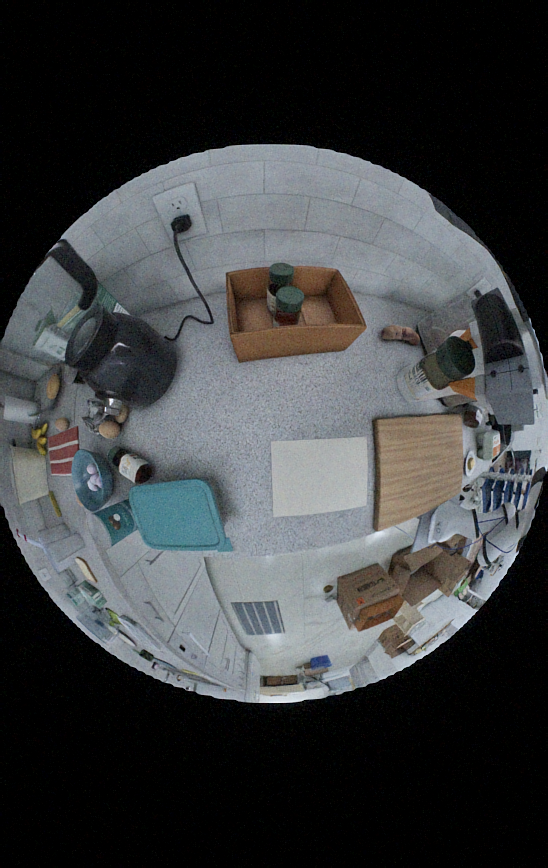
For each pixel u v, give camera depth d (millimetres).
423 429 285
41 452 243
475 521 242
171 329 314
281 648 938
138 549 460
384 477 274
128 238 109
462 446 283
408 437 282
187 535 207
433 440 283
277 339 245
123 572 327
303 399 303
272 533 279
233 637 845
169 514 209
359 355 315
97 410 269
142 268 192
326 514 284
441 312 220
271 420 298
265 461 292
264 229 175
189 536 207
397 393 309
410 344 324
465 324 166
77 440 281
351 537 279
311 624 1012
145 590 377
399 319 331
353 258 230
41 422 282
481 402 71
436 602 869
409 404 308
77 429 284
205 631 565
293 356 311
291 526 281
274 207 129
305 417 300
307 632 991
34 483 185
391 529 1140
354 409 303
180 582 639
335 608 1042
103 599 207
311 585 1082
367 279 284
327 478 289
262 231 179
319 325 223
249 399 301
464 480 292
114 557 325
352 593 846
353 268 258
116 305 204
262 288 283
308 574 1096
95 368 151
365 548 1123
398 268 224
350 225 150
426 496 271
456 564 681
